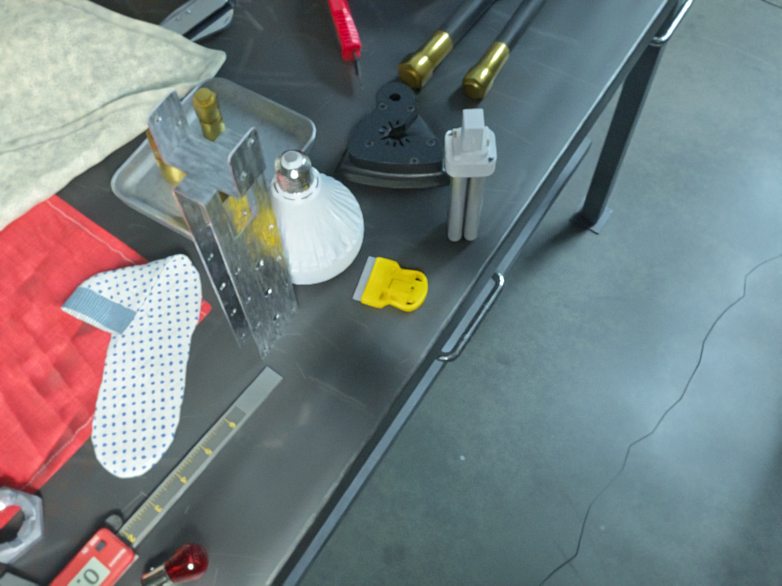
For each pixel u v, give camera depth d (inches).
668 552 56.30
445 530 57.21
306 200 23.68
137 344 25.04
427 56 29.53
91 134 28.39
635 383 62.24
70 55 29.75
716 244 68.01
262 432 23.85
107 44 30.23
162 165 26.99
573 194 70.59
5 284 26.25
